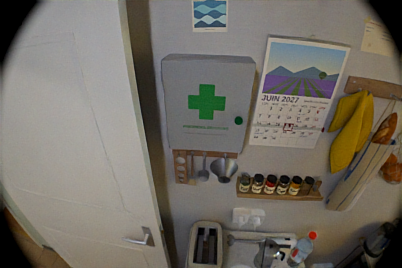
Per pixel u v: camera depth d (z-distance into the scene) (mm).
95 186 715
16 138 629
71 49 426
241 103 549
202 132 615
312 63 564
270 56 566
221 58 529
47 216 940
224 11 514
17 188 829
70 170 682
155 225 816
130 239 832
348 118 629
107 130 555
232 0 498
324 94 614
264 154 784
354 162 695
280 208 971
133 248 981
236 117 557
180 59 507
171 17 533
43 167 698
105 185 702
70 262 1355
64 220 926
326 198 909
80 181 711
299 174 831
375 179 820
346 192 760
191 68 505
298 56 557
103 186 707
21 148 656
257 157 795
